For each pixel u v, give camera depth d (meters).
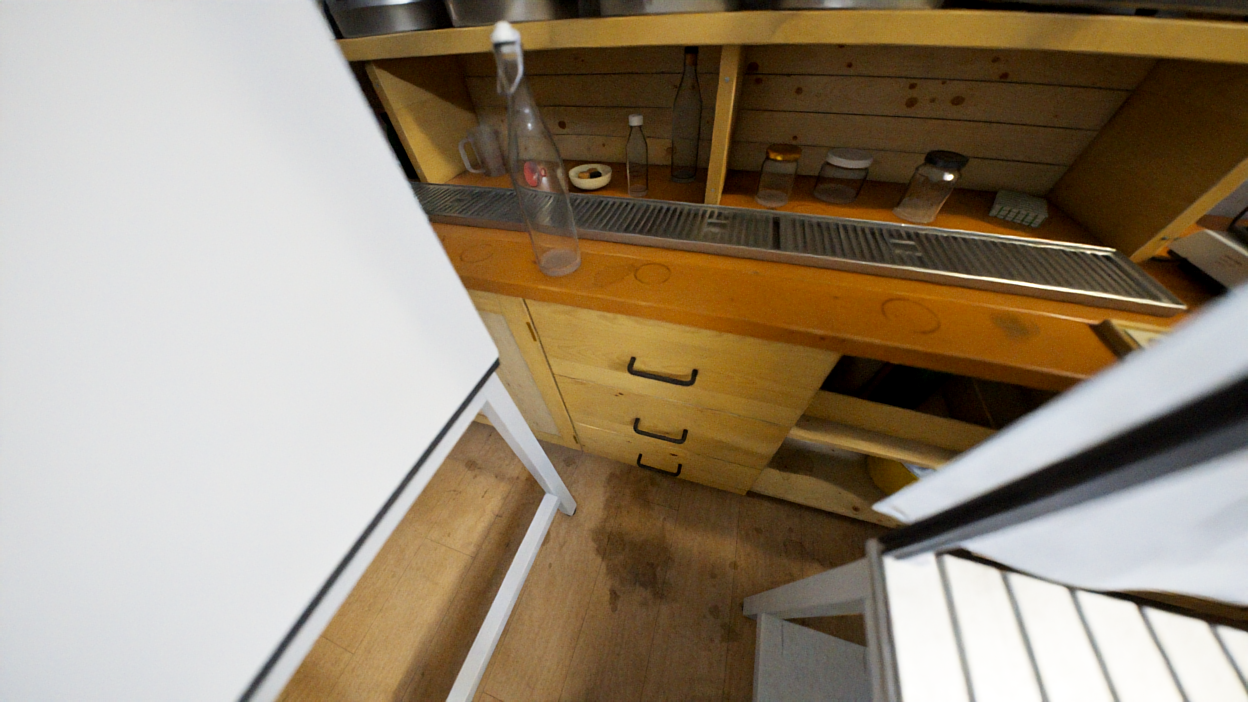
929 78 0.625
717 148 0.591
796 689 0.592
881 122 0.694
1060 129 0.616
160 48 0.149
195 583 0.204
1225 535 0.191
